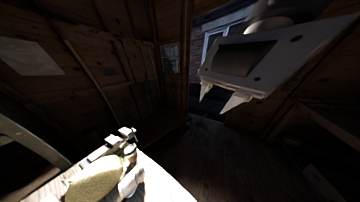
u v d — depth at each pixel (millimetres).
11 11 944
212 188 1131
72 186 405
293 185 1229
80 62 1157
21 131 521
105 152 567
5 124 495
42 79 1087
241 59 141
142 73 1945
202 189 1122
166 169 1286
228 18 2308
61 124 1231
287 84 1279
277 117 1499
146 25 1881
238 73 151
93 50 1303
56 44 1114
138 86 1798
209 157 1398
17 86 1023
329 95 1273
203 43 2706
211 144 1580
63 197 507
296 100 1236
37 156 788
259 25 157
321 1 137
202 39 2685
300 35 128
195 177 1204
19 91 1032
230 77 165
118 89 1600
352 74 1176
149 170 526
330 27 121
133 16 1664
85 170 441
